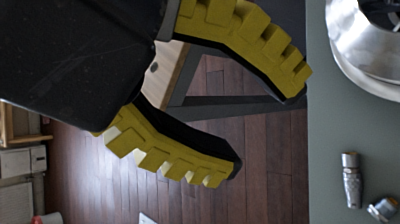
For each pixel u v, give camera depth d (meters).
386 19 0.175
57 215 3.221
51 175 3.399
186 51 0.400
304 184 1.192
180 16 0.083
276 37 0.100
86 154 2.679
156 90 0.436
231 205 1.475
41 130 3.569
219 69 1.482
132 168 2.126
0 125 2.998
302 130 1.185
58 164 3.214
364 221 0.248
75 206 2.934
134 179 2.115
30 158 3.364
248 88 1.362
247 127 1.379
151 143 0.103
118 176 2.279
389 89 0.203
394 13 0.178
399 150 0.227
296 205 1.222
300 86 0.119
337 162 0.261
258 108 0.695
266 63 0.105
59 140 3.152
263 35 0.103
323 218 0.273
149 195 1.990
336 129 0.260
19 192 3.349
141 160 0.105
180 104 0.467
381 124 0.235
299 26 0.921
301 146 1.192
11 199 3.286
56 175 3.279
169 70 0.411
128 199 2.191
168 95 0.430
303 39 0.914
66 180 3.070
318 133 0.272
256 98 0.702
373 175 0.241
